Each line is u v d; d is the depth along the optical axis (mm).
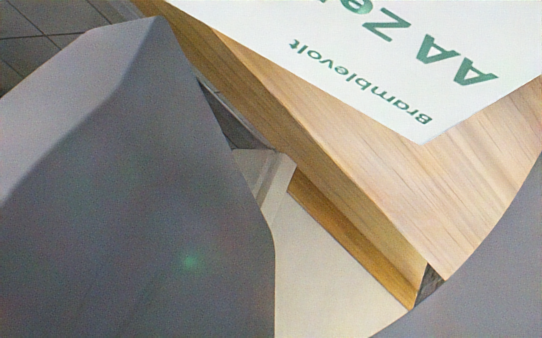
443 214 336
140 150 155
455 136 293
